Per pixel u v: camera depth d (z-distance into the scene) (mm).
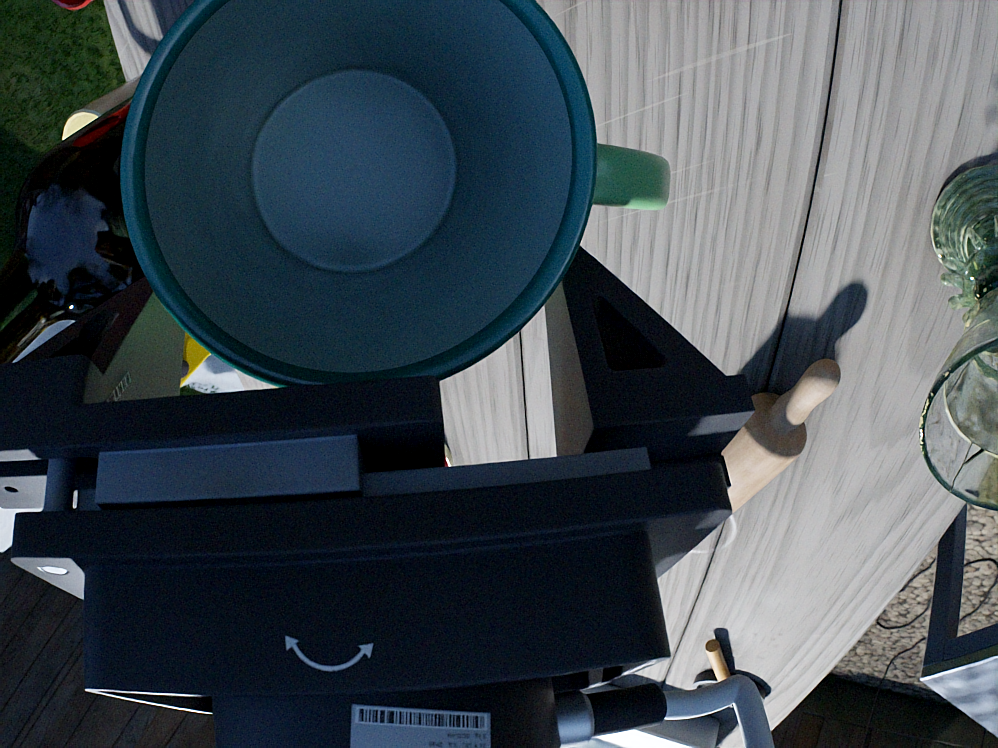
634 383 128
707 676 638
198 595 84
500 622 86
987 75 199
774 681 605
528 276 135
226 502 91
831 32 224
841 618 485
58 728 2079
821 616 494
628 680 743
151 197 116
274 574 86
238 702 86
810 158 267
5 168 2220
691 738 705
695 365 131
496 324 133
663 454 140
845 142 253
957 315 278
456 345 134
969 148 224
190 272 128
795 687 597
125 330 115
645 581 90
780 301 325
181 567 85
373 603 86
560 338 146
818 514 417
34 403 91
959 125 220
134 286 131
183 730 2129
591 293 139
